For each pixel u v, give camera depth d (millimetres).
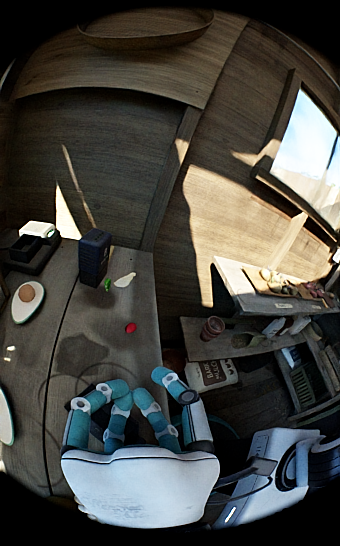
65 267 374
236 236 644
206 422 85
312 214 559
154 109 328
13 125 206
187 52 162
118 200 497
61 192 435
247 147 424
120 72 195
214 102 321
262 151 417
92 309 316
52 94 201
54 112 253
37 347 203
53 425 117
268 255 733
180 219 571
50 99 212
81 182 433
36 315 246
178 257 671
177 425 560
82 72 161
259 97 293
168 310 871
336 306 756
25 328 215
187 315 924
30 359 180
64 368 201
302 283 734
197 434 72
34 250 314
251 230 634
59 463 66
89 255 306
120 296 371
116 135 364
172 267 698
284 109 284
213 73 218
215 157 445
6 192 351
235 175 488
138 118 341
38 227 357
